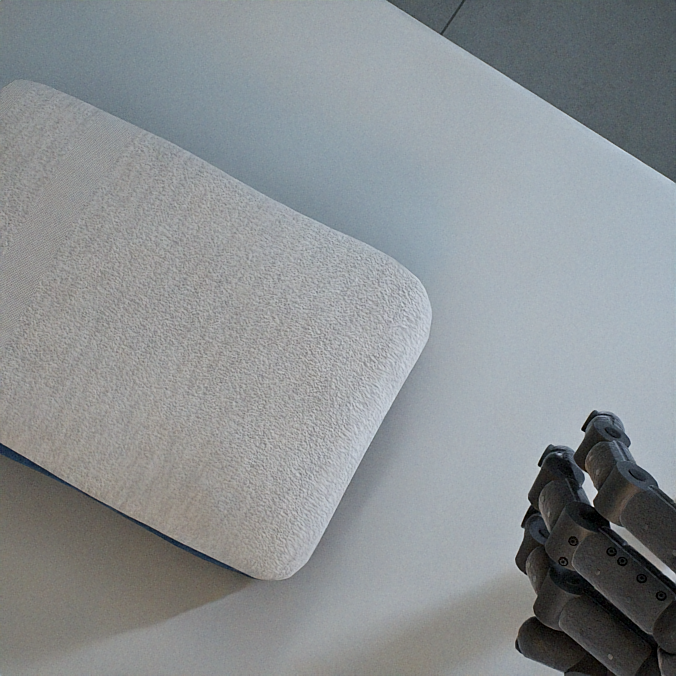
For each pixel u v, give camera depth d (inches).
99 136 32.66
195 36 36.56
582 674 24.08
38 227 32.21
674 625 22.37
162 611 34.83
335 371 31.72
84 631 34.78
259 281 31.98
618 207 35.98
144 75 36.44
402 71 36.43
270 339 31.78
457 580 34.88
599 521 23.58
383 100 36.34
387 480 35.18
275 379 31.69
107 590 34.89
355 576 34.91
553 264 35.81
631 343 35.56
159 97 36.37
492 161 36.13
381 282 32.15
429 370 35.50
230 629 34.77
